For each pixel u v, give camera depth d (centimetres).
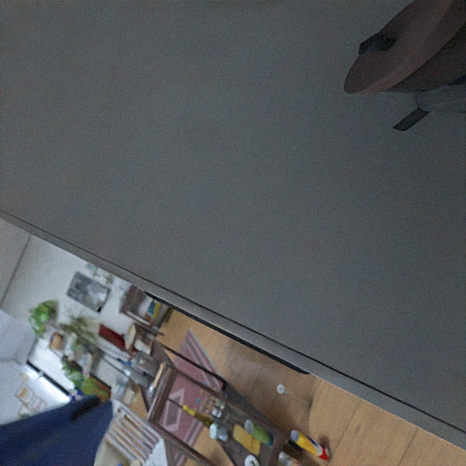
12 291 554.5
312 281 31.7
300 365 31.3
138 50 44.8
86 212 44.9
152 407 147.5
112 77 46.1
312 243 32.1
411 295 28.2
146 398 177.2
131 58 45.1
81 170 46.3
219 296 35.4
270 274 33.4
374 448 103.4
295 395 137.7
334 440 117.9
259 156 35.6
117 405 202.1
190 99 40.2
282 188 34.1
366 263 30.0
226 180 36.8
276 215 34.0
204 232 37.1
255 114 36.4
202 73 40.0
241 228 35.4
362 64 25.8
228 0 39.8
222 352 229.9
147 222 40.5
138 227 41.0
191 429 224.9
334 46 33.8
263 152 35.4
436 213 28.2
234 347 216.5
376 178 30.5
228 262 35.5
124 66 45.5
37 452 7.0
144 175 41.6
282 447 129.0
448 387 26.4
